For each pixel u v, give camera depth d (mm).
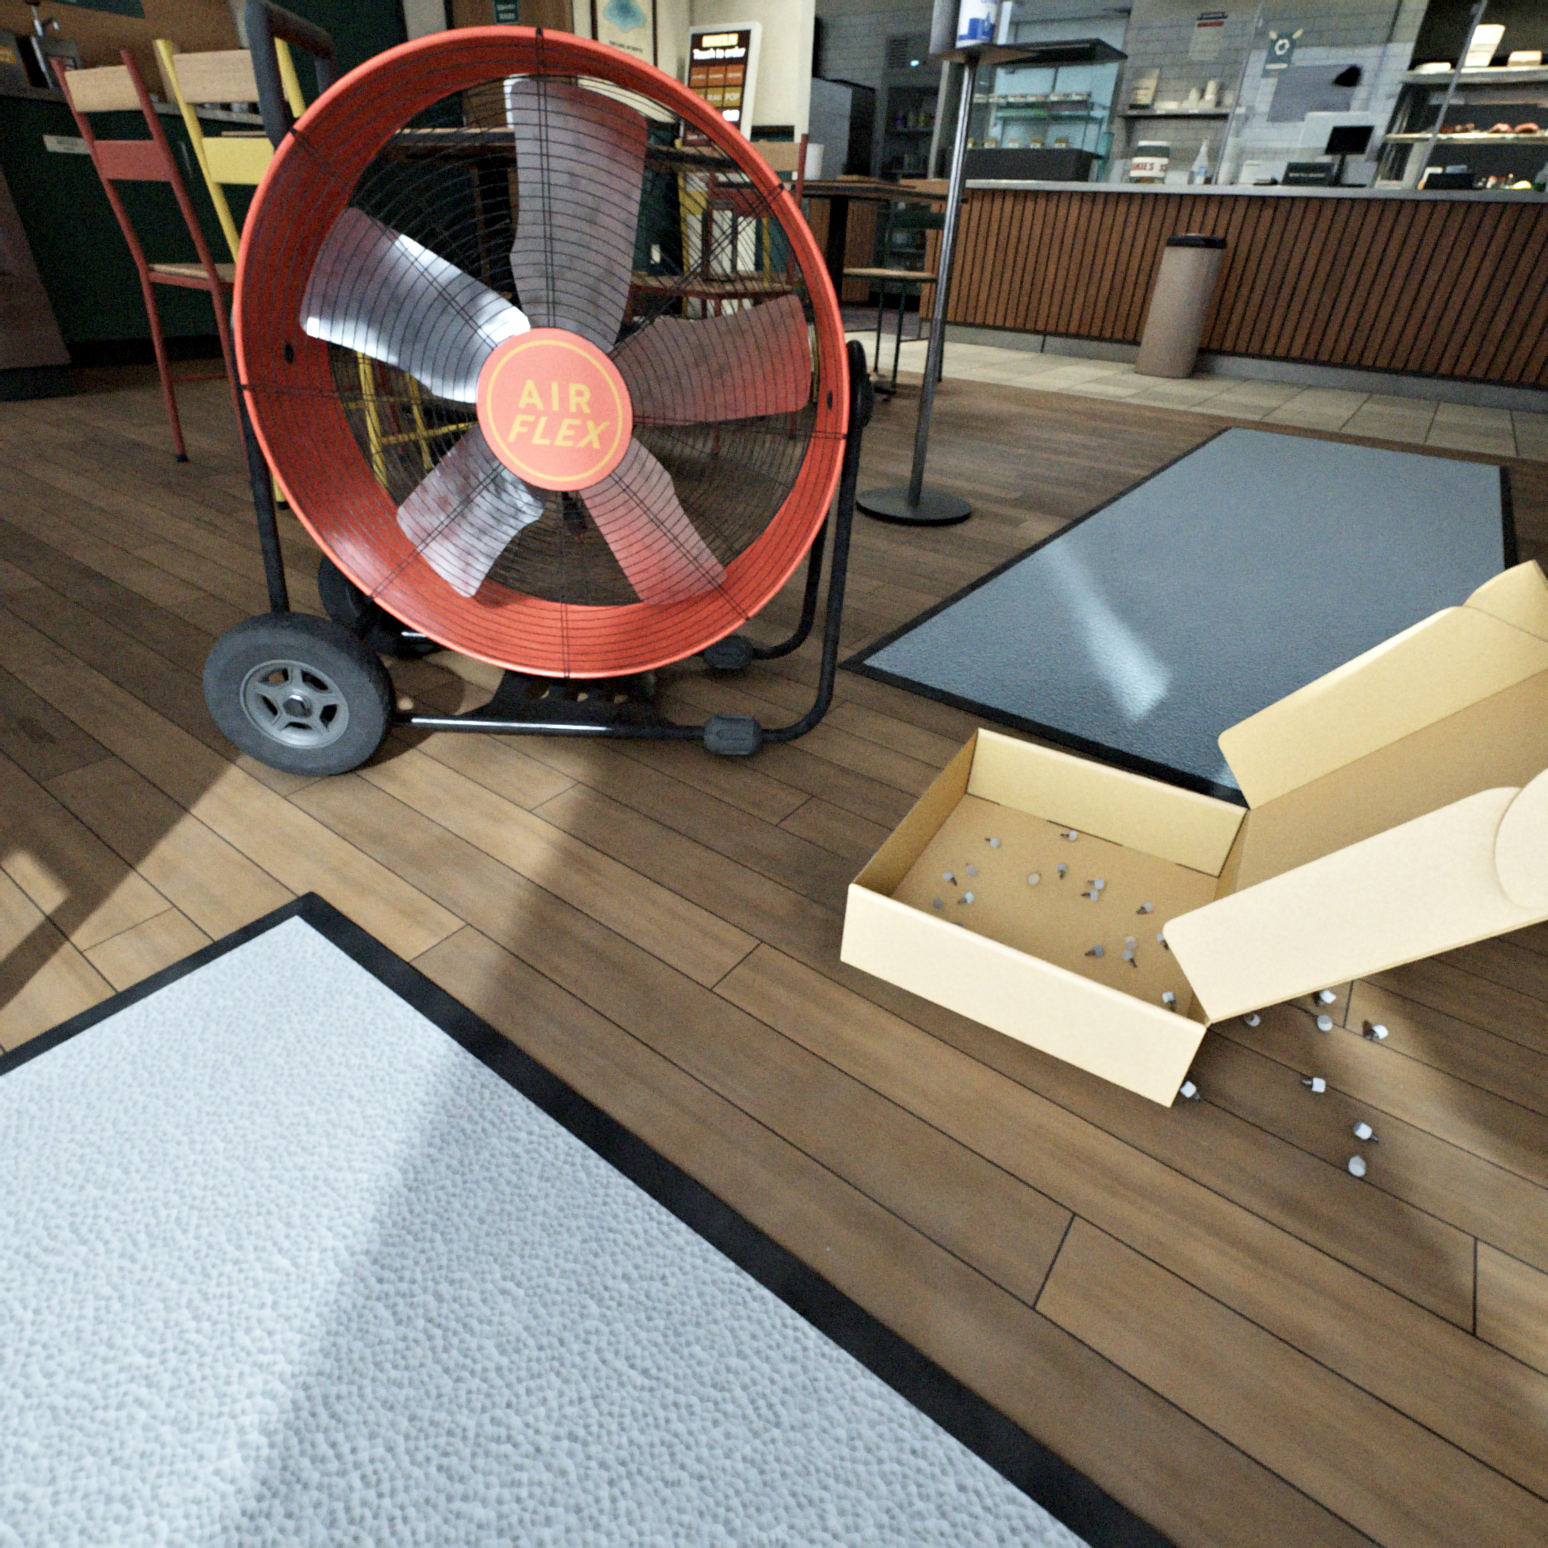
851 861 974
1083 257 5114
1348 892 568
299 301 990
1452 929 546
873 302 8178
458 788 1060
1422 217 4196
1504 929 531
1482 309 4204
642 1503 473
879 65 7875
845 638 1506
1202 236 4391
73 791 1017
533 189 896
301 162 841
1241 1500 492
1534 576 716
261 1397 506
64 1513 458
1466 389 4389
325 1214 600
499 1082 697
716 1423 506
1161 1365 550
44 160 3070
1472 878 526
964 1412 519
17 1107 658
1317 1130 703
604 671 1105
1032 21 9624
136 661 1306
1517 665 747
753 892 921
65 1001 754
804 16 5384
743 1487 481
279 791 1037
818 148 3333
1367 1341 568
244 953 803
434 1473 480
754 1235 605
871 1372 533
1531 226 3996
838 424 997
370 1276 566
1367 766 821
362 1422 498
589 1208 612
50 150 3074
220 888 887
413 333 968
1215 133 6661
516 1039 743
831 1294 574
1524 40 6537
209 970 783
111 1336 530
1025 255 5293
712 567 1033
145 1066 694
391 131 965
